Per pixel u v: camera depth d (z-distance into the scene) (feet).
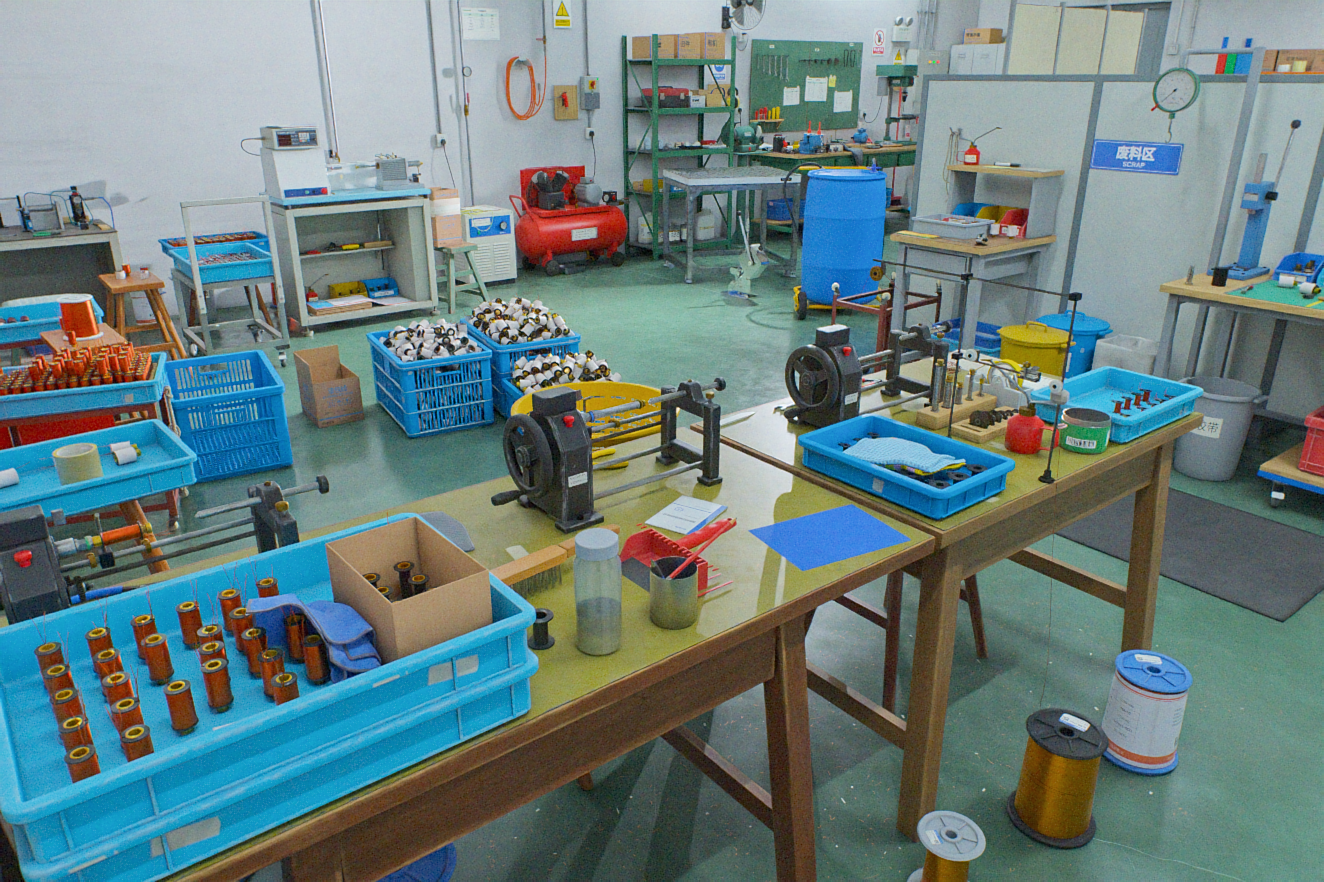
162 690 3.678
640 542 5.230
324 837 3.463
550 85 24.518
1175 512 11.246
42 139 18.210
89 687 3.696
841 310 20.928
